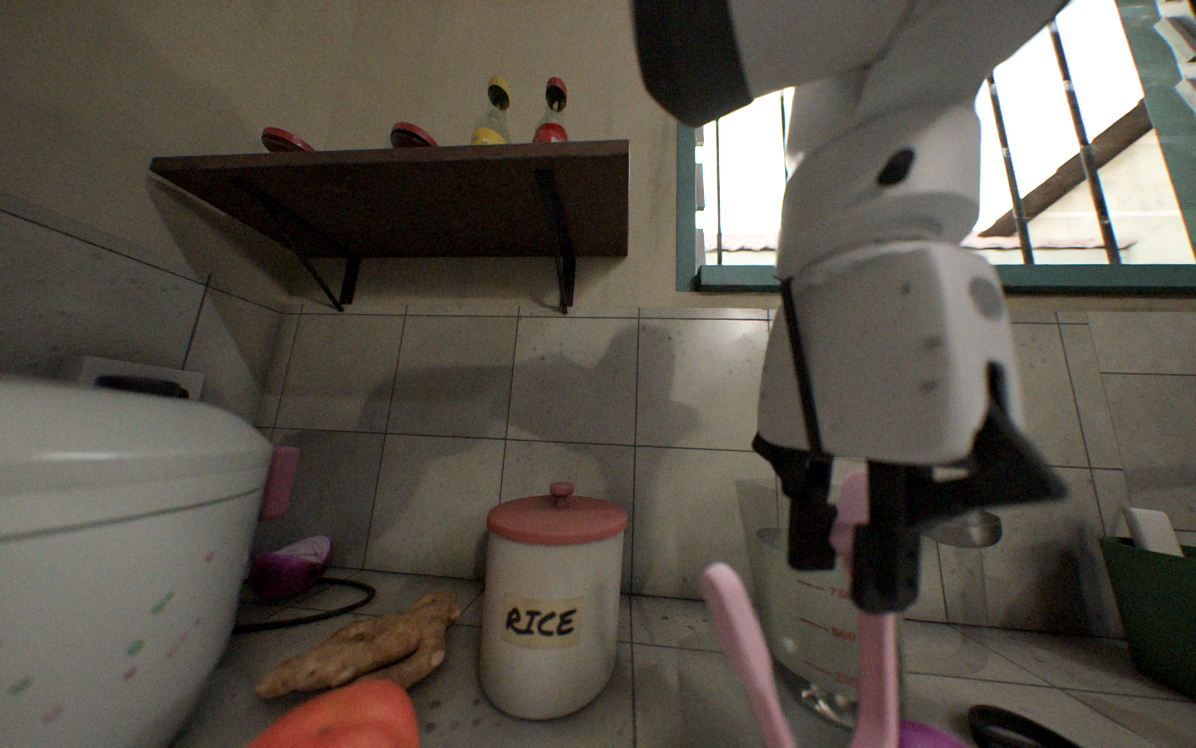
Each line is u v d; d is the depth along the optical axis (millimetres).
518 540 213
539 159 296
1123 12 571
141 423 139
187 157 328
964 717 217
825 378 148
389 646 228
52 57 283
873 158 131
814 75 129
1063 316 382
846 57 120
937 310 113
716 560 365
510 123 511
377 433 428
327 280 485
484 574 383
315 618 289
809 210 151
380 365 446
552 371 423
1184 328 369
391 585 362
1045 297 393
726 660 263
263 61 443
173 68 357
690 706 216
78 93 297
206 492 157
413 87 542
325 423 437
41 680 110
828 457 155
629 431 400
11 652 104
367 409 435
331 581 359
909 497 121
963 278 113
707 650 275
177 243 365
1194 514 335
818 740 195
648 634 293
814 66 124
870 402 128
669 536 374
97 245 308
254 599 320
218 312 401
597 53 522
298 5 486
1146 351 367
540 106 512
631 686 231
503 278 461
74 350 297
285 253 480
